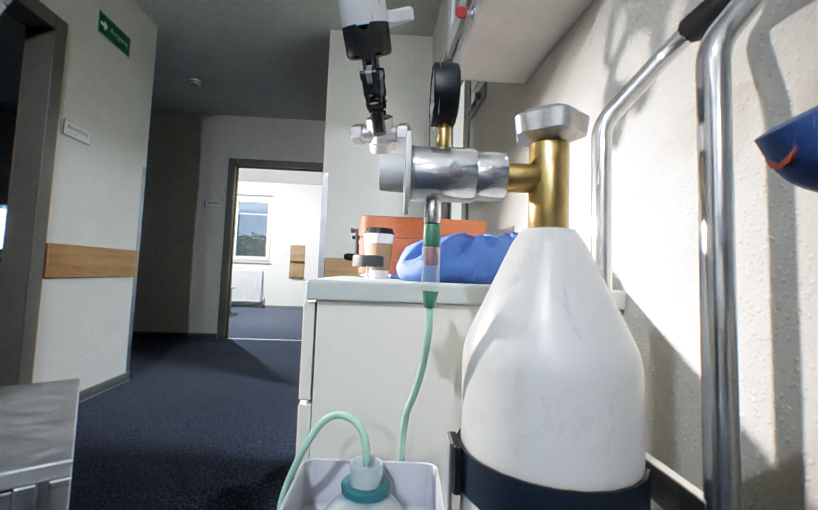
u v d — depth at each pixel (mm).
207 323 4432
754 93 388
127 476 1517
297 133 4642
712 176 264
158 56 3358
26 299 1913
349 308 555
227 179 4556
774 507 353
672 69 499
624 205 584
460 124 2739
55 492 365
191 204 4512
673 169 490
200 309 4438
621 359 276
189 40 3101
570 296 290
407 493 395
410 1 2562
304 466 389
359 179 2830
